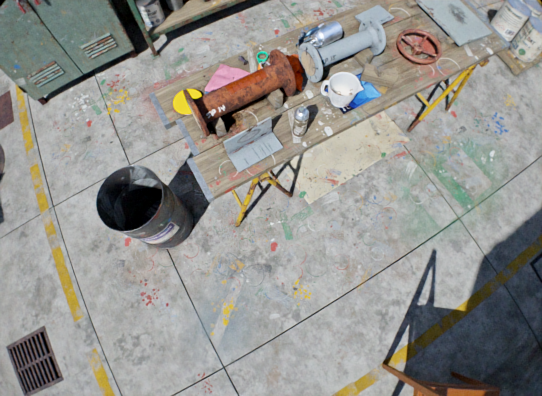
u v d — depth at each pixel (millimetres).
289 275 1891
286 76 1264
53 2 1687
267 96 1399
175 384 1687
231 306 1833
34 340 1769
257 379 1698
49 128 2276
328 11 2647
